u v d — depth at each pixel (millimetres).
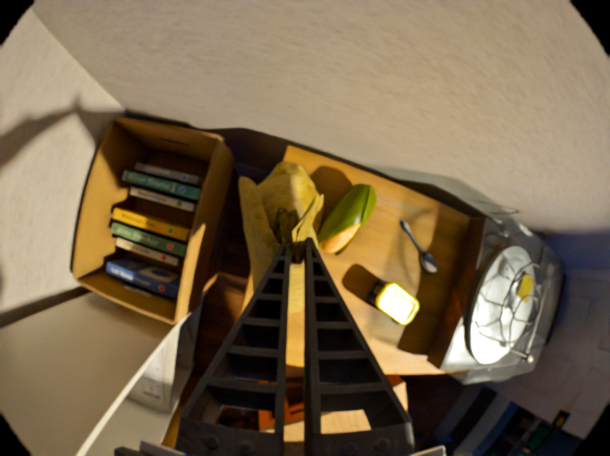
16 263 222
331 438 53
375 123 359
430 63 191
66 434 99
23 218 237
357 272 474
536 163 249
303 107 374
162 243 555
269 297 102
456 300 462
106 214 526
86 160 415
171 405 599
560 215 339
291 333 453
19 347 151
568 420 295
